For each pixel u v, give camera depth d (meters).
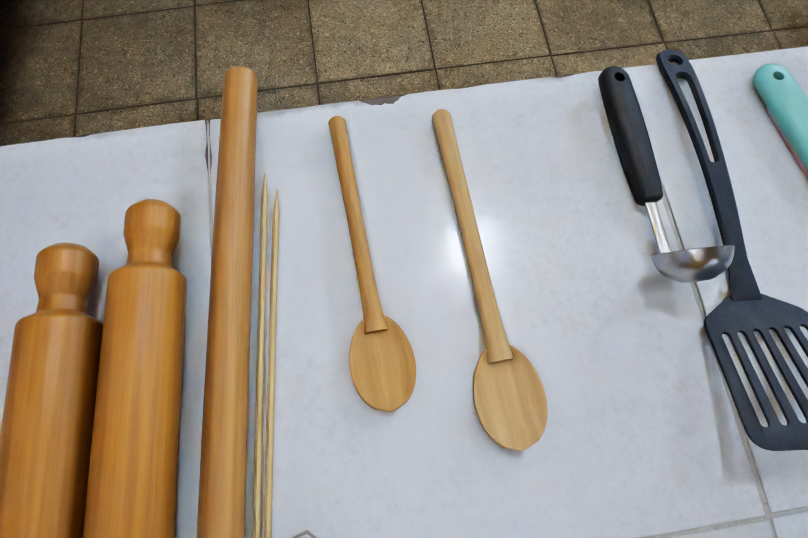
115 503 0.311
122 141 0.445
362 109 0.454
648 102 0.455
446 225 0.419
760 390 0.353
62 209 0.425
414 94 0.459
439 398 0.377
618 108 0.431
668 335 0.391
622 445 0.366
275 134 0.446
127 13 1.543
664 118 0.450
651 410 0.374
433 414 0.373
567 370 0.383
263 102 1.442
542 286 0.403
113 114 1.431
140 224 0.375
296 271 0.408
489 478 0.360
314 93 1.451
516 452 0.365
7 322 0.395
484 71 1.472
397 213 0.423
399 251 0.413
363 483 0.359
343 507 0.354
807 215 0.421
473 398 0.377
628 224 0.419
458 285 0.404
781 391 0.352
